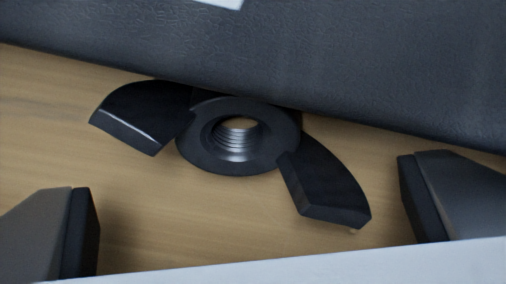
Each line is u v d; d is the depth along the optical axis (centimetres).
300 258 10.3
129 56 13.4
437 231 13.8
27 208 15.0
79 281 10.2
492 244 10.2
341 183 17.4
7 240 14.1
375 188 19.1
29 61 17.9
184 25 13.2
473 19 13.3
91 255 14.8
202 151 17.6
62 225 14.5
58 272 13.7
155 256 20.0
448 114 13.8
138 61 13.4
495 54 13.5
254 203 19.3
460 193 14.2
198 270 10.2
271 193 19.2
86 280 10.2
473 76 13.6
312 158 17.7
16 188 19.3
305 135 18.2
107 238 19.8
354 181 17.7
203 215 19.5
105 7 13.1
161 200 19.3
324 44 13.4
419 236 14.6
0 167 19.0
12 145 18.8
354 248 19.9
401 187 15.7
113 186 19.2
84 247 14.4
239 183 19.1
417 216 14.4
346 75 13.5
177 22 13.2
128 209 19.5
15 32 13.2
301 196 16.8
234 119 18.4
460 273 9.8
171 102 17.1
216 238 19.8
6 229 14.4
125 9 13.1
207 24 13.2
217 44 13.3
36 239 14.0
